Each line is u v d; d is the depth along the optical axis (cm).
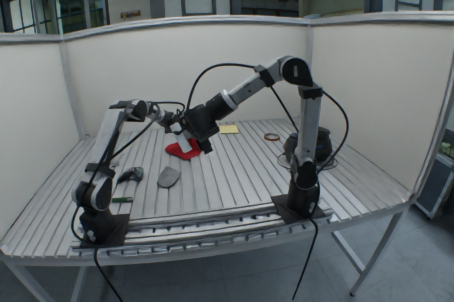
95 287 117.8
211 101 53.8
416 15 55.7
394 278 111.5
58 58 106.1
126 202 77.9
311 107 51.2
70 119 122.0
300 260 134.9
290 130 134.0
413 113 69.9
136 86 128.9
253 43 128.0
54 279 118.8
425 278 105.7
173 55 124.3
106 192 54.7
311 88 49.0
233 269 132.5
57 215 70.6
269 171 93.7
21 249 55.1
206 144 70.5
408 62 67.1
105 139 57.0
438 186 132.0
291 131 132.5
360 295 106.5
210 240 61.7
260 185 85.1
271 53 132.4
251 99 144.9
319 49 124.1
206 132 55.8
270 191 81.5
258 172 93.3
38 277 118.1
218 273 130.2
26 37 72.1
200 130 55.6
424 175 65.8
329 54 115.7
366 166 93.7
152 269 132.7
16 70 71.3
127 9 149.7
